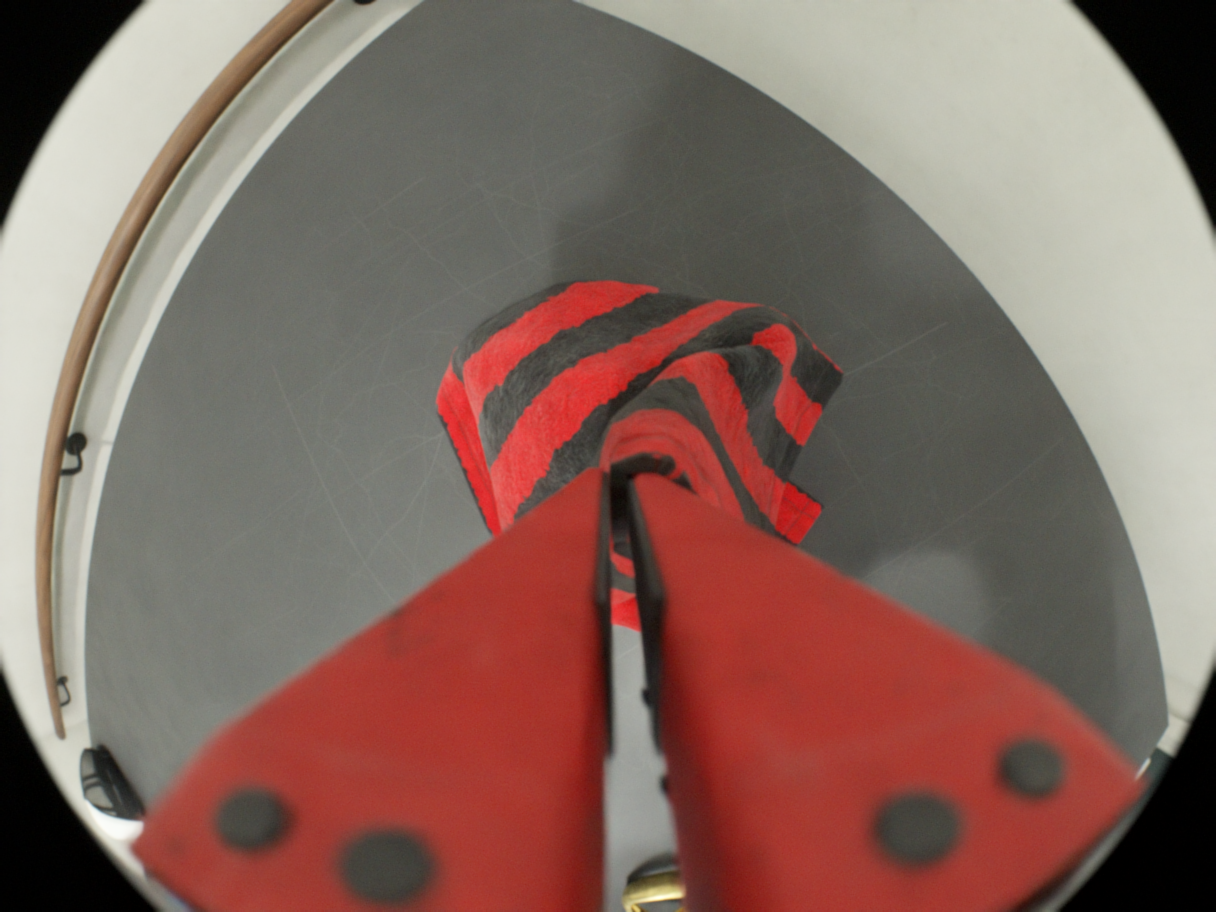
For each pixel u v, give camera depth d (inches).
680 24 20.63
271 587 10.44
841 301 8.93
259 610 10.53
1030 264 15.97
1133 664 7.48
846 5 12.03
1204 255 4.81
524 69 9.62
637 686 9.42
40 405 11.10
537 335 8.09
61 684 17.19
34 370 9.86
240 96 12.64
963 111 12.53
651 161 9.32
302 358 10.25
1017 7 5.60
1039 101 8.49
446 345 9.80
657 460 3.85
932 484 8.73
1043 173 11.20
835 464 8.98
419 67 9.97
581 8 9.46
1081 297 13.86
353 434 10.07
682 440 4.38
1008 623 8.42
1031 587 8.34
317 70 15.08
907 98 14.63
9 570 10.37
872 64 14.36
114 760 13.13
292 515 10.31
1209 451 8.36
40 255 7.38
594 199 9.45
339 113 10.25
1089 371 16.22
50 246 7.76
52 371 11.26
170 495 11.00
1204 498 9.47
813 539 9.03
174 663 11.26
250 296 10.50
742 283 9.15
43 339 9.80
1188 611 12.33
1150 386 11.77
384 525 9.99
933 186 18.25
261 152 16.50
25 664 11.94
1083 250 11.92
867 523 8.90
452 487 9.80
